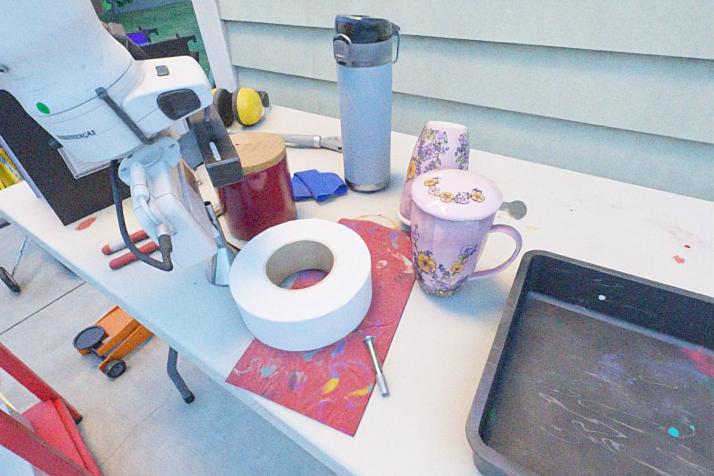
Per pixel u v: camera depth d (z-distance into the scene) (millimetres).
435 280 403
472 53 691
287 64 946
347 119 542
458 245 359
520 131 719
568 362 360
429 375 361
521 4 605
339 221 558
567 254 483
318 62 891
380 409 338
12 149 503
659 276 446
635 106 593
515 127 721
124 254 506
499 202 351
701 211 539
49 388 984
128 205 626
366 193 619
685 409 321
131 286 476
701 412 318
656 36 533
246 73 1059
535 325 395
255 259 418
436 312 420
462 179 364
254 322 372
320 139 751
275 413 342
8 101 482
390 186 633
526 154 732
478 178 372
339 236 438
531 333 388
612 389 338
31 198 659
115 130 287
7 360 879
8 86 258
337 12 791
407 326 407
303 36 881
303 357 380
